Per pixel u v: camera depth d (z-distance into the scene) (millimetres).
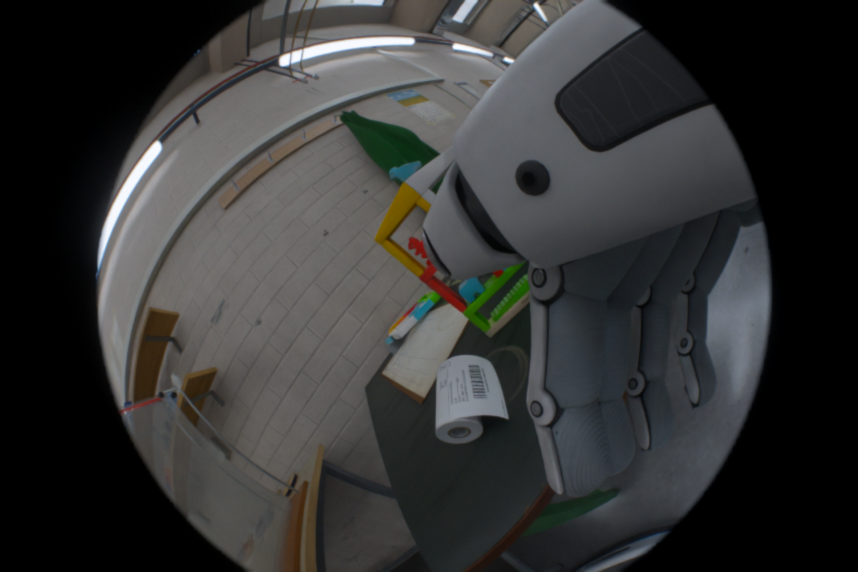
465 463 130
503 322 234
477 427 137
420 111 935
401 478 162
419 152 662
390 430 264
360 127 624
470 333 294
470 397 150
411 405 276
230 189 468
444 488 119
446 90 1089
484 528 67
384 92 863
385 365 545
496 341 228
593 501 147
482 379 172
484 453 126
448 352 299
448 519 88
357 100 773
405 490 143
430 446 177
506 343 210
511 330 218
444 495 112
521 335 198
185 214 341
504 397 157
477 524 72
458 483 116
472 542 59
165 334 247
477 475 112
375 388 478
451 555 54
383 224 203
